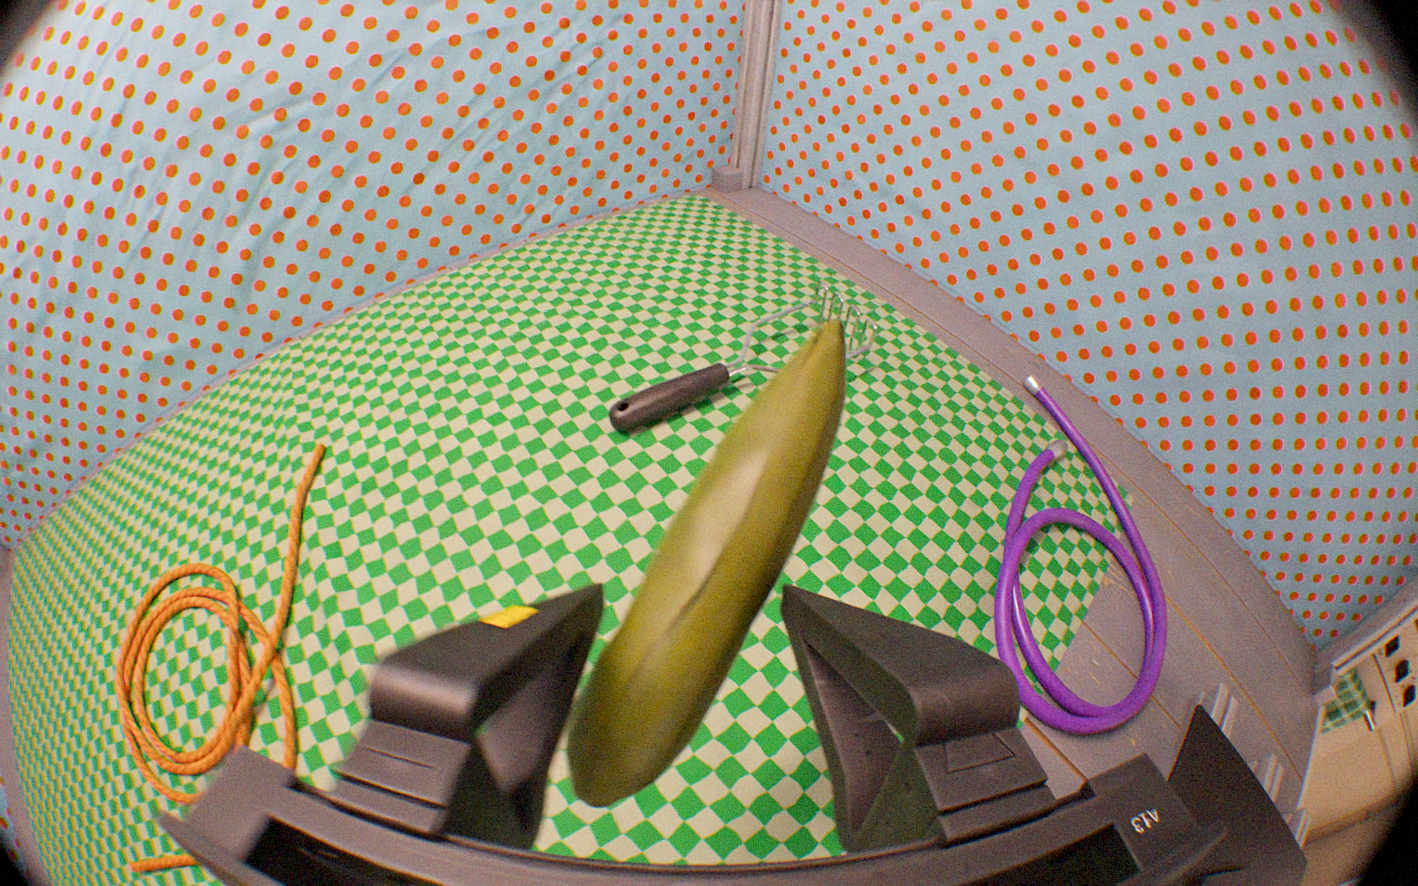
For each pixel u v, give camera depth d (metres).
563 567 0.337
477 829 0.056
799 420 0.141
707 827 0.227
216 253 0.355
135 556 0.273
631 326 0.515
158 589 0.257
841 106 0.590
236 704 0.220
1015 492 0.398
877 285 0.607
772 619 0.320
